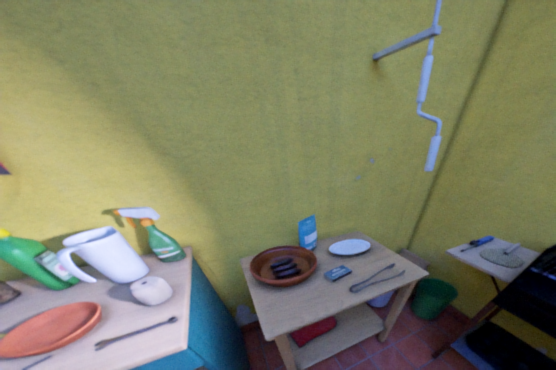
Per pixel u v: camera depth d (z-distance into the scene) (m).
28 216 0.541
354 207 1.066
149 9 0.426
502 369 0.872
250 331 1.338
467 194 1.086
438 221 1.294
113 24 0.418
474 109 0.934
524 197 0.884
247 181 0.737
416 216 1.387
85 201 0.574
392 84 0.749
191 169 0.638
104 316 0.478
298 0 0.512
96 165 0.538
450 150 1.086
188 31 0.466
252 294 0.695
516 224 0.942
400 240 1.495
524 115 0.800
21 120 0.442
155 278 0.502
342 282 0.747
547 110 0.744
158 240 0.623
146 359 0.392
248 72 0.555
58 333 0.430
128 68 0.461
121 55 0.446
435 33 0.496
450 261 1.316
